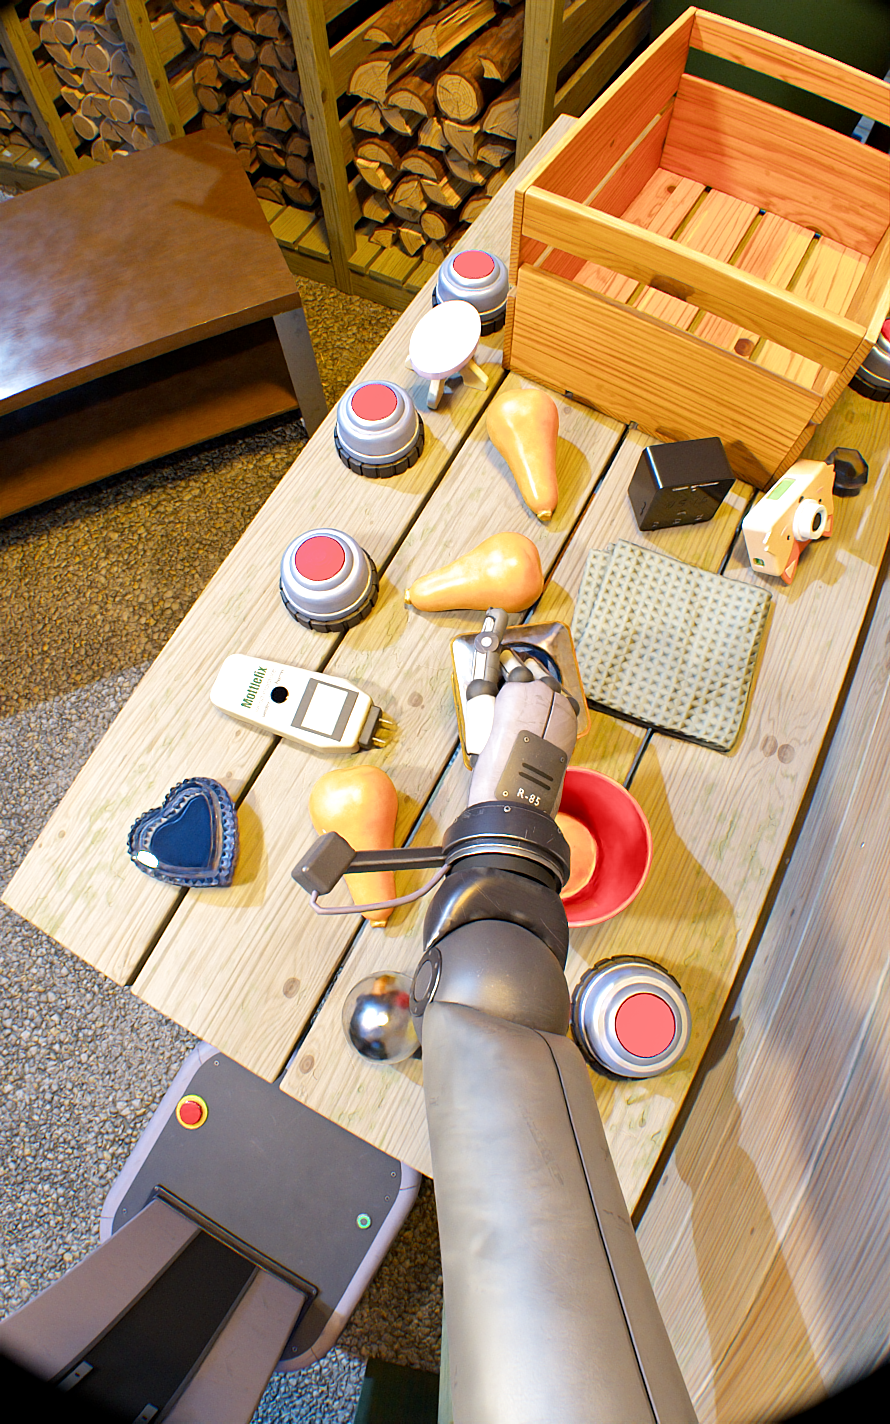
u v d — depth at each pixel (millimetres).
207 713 594
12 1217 1118
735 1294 324
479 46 1242
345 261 1697
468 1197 201
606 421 689
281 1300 838
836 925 438
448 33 1191
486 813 337
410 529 668
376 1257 912
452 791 570
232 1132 965
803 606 621
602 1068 487
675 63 662
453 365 641
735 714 577
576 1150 210
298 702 568
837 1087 347
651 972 481
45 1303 598
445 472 687
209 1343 679
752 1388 260
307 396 1469
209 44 1404
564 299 594
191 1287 766
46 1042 1224
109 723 1426
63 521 1586
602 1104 494
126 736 588
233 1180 943
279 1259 907
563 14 1007
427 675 603
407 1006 455
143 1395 540
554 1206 190
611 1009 466
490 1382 152
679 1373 156
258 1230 920
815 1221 301
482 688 385
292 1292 869
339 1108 495
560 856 331
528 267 591
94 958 529
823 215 748
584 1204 192
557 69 1096
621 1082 499
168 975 526
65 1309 607
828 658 605
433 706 594
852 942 409
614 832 513
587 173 616
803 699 593
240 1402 606
